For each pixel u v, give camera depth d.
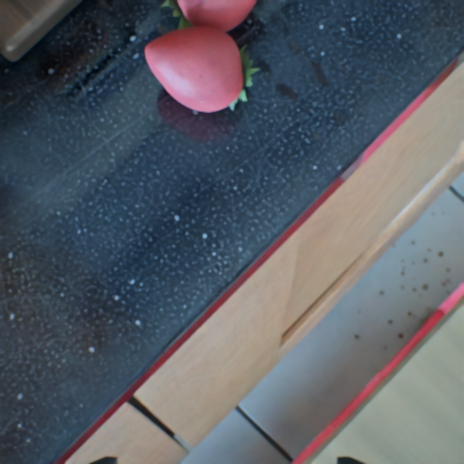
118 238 0.322
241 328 0.638
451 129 0.815
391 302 1.240
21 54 0.331
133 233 0.323
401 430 0.309
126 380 0.313
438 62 0.335
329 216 0.641
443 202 1.266
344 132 0.330
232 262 0.321
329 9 0.338
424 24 0.337
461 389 0.312
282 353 1.030
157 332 0.316
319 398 1.216
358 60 0.335
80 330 0.316
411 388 0.312
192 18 0.321
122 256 0.321
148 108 0.331
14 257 0.321
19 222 0.323
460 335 0.315
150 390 0.539
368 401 0.311
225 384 0.817
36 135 0.329
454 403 0.311
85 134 0.329
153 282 0.319
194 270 0.320
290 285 0.669
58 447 0.309
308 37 0.336
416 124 0.642
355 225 0.783
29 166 0.327
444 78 0.348
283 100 0.332
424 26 0.337
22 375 0.313
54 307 0.318
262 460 1.201
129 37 0.336
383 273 1.247
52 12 0.327
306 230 0.610
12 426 0.310
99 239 0.322
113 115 0.330
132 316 0.317
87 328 0.316
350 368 1.223
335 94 0.332
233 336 0.637
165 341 0.316
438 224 1.260
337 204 0.630
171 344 0.317
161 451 0.821
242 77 0.317
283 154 0.328
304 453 1.070
